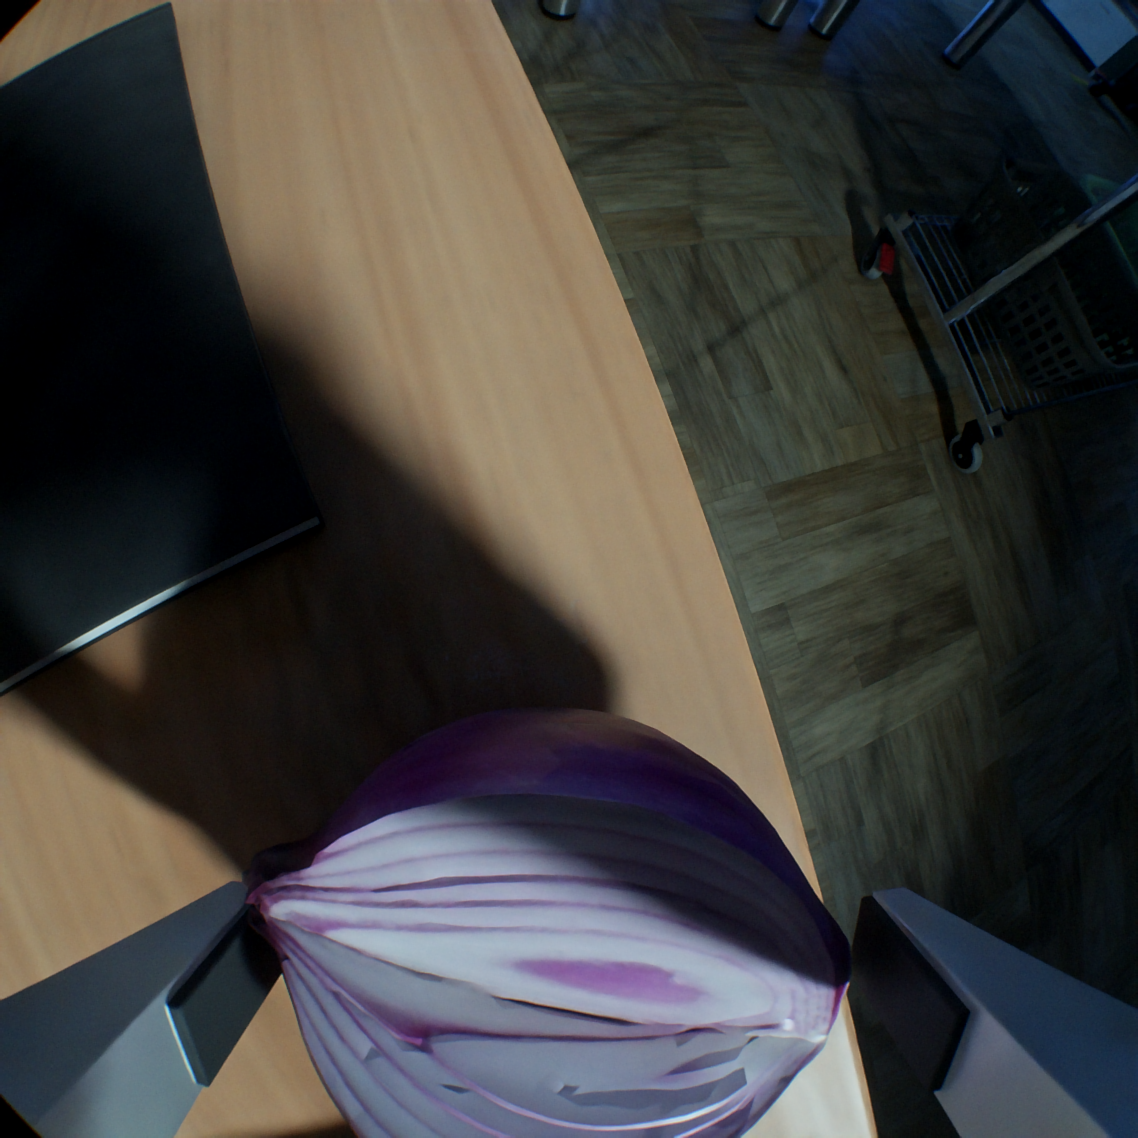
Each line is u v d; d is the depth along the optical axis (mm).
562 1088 67
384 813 67
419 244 131
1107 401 1400
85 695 102
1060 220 1023
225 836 105
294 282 124
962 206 1377
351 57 135
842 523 1125
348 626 117
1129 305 955
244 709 110
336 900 71
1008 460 1254
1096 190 1637
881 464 1165
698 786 71
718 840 66
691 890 69
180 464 104
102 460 100
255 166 125
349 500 120
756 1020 79
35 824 95
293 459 109
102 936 95
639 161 1159
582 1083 68
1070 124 1708
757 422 1116
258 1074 97
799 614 1079
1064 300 878
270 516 107
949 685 1131
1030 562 1227
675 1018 78
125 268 106
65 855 96
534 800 65
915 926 76
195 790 105
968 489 1210
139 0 124
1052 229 1107
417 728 117
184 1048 54
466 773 69
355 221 129
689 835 66
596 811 65
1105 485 1340
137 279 106
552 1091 66
